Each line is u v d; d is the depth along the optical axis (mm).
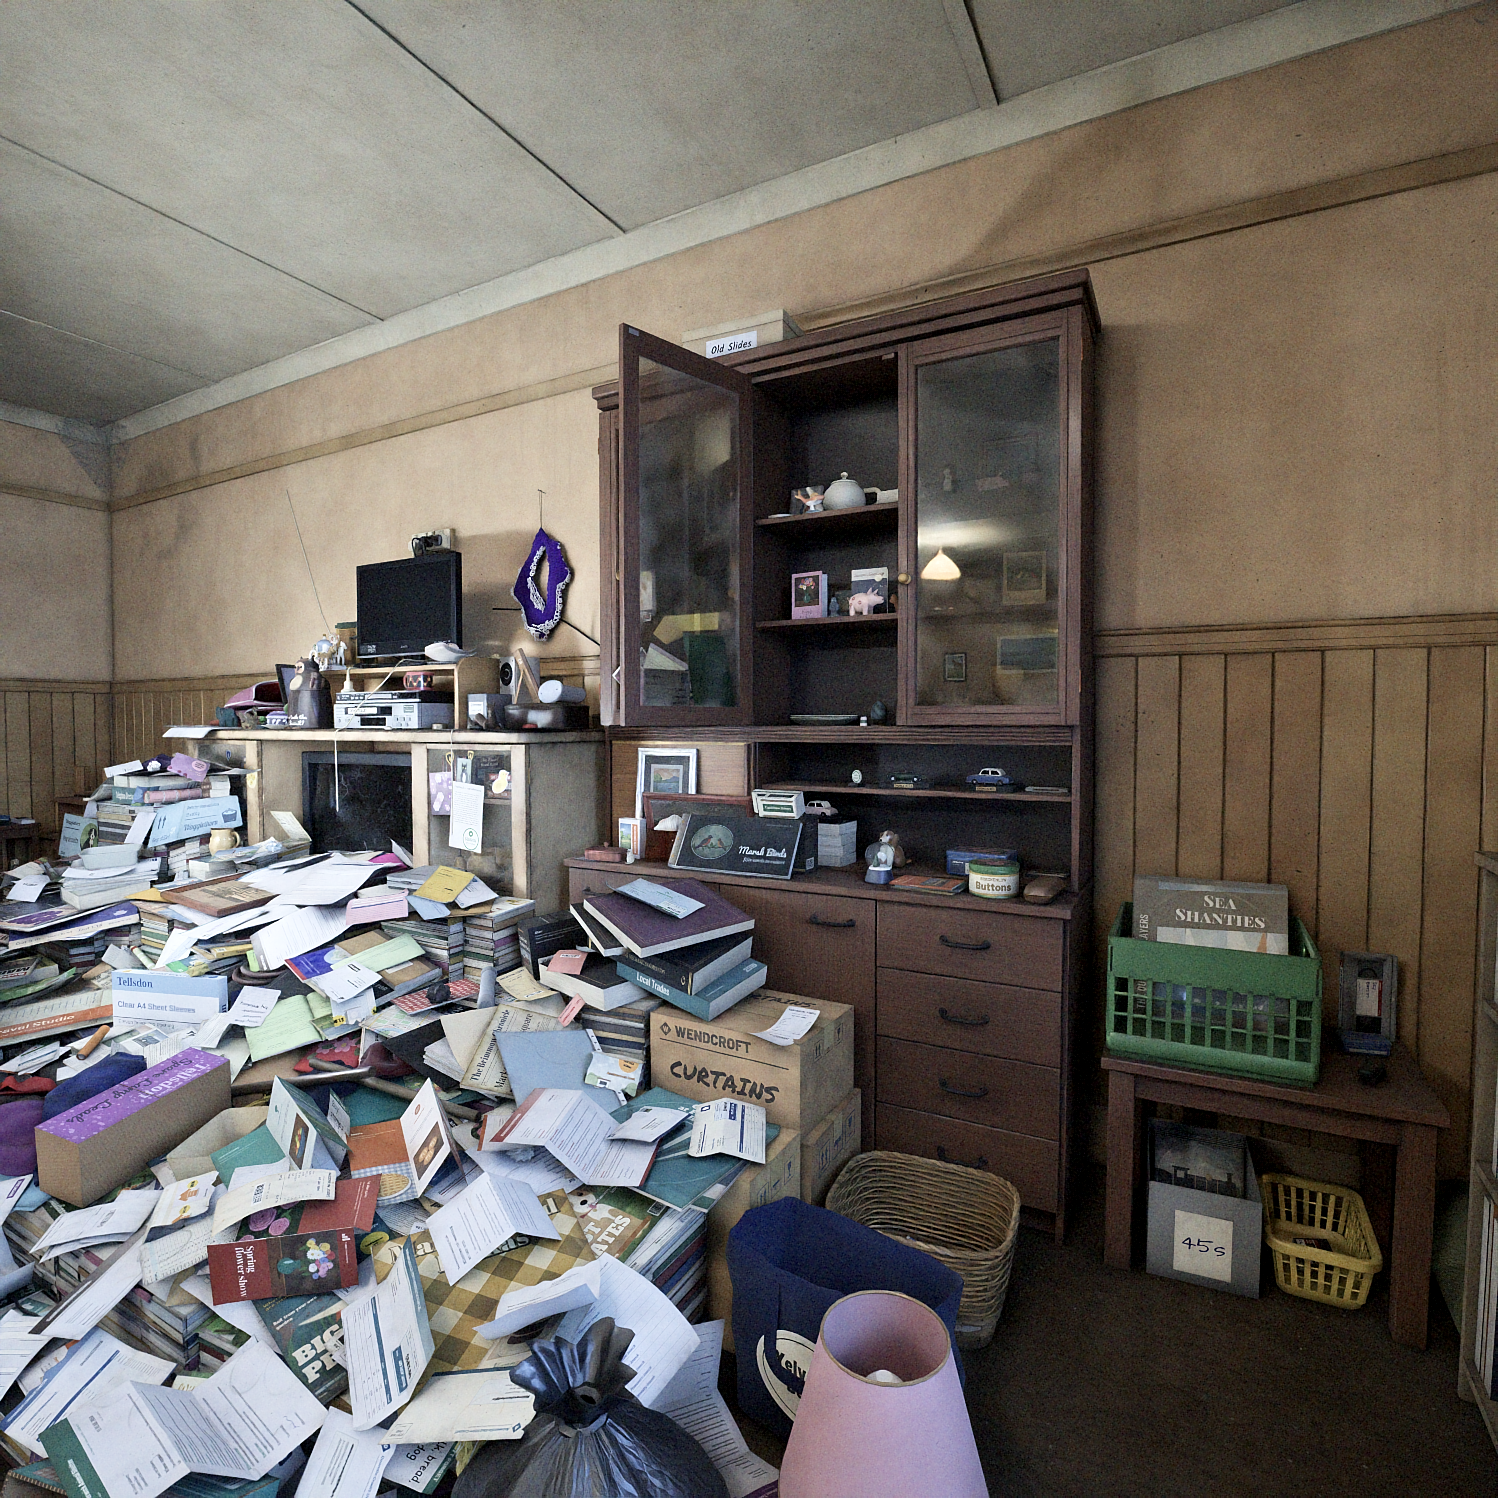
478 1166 1512
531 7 1791
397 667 2792
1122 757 2045
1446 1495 1157
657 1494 880
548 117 2132
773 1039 1662
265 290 2982
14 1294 1436
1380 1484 1179
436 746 2494
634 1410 954
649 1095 1725
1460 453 1717
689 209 2528
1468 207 1693
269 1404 1095
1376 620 1780
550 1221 1357
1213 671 1944
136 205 2453
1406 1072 1582
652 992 1861
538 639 2971
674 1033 1805
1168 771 1996
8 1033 2206
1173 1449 1250
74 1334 1197
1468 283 1699
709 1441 1221
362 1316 1168
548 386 2894
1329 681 1833
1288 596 1876
